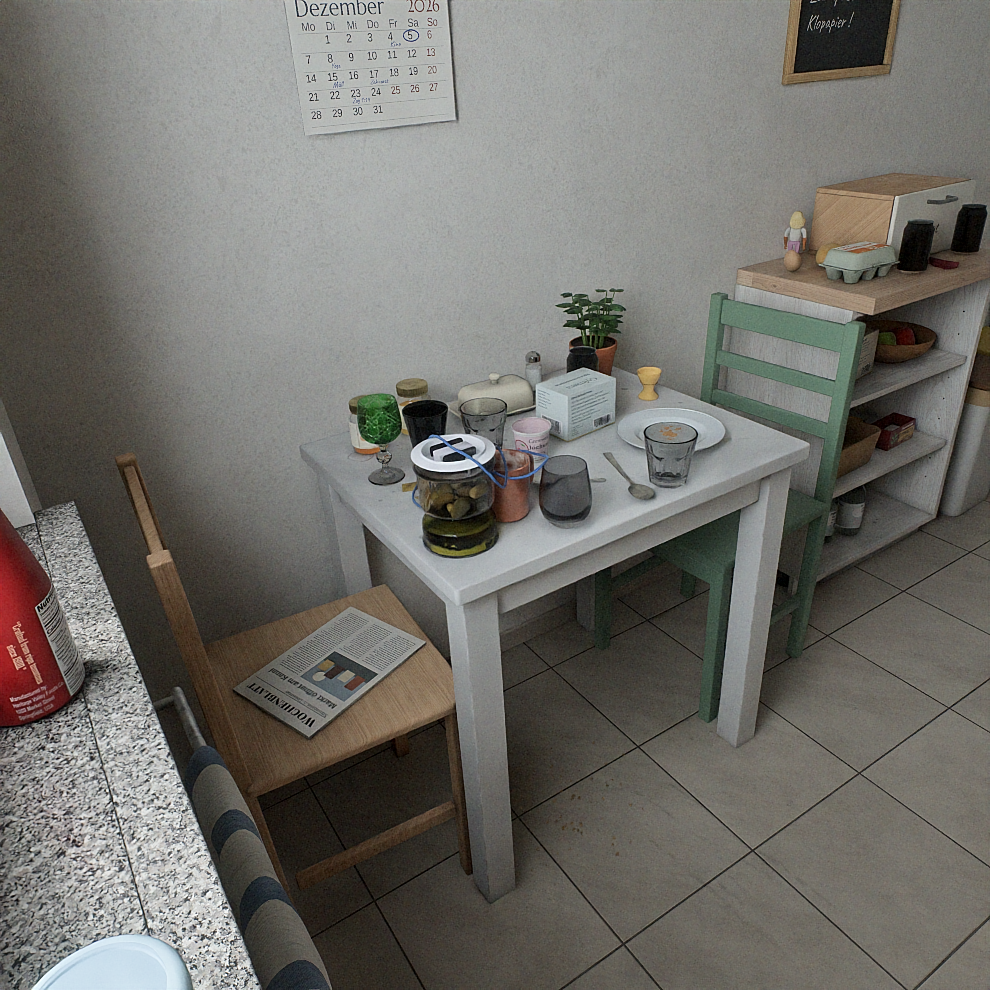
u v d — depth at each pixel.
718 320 1.928
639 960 1.400
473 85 1.510
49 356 1.298
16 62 1.133
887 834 1.592
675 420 1.567
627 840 1.613
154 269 1.333
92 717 0.621
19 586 0.581
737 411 2.230
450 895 1.530
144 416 1.415
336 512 1.605
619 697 1.969
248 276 1.420
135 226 1.293
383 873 1.579
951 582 2.300
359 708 1.343
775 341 2.047
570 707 1.949
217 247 1.373
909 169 2.318
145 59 1.214
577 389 1.509
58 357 1.305
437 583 1.176
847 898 1.479
